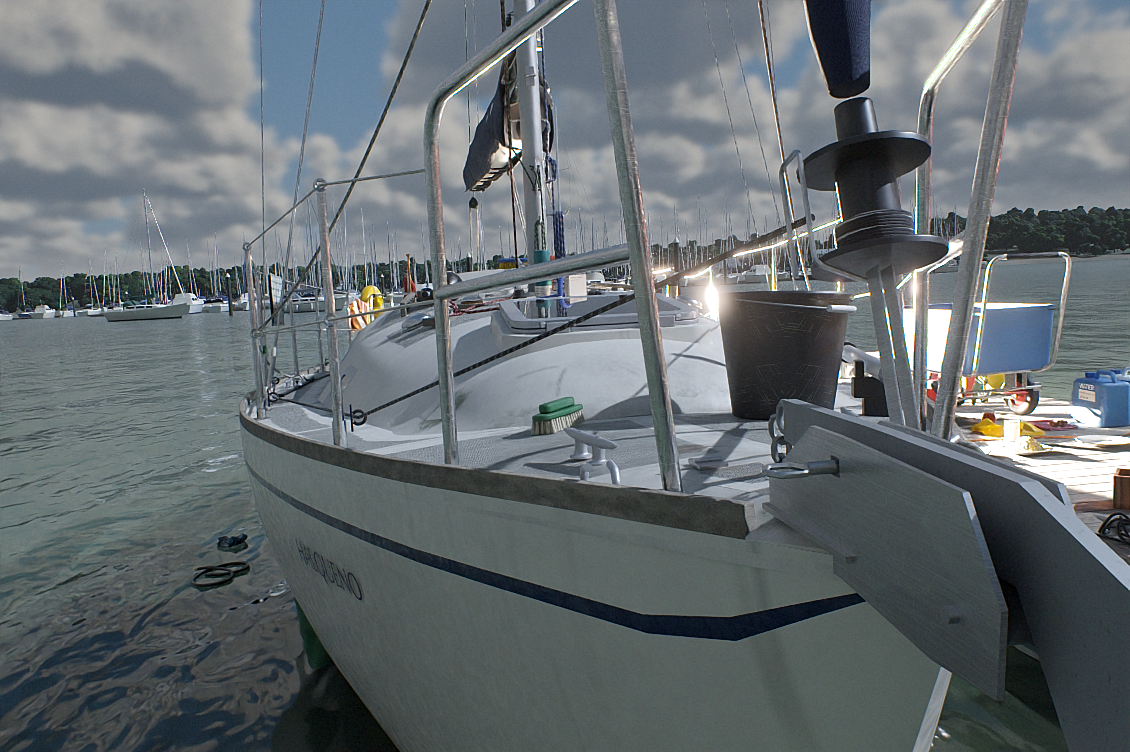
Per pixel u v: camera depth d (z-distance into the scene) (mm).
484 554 1371
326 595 2196
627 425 1839
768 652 957
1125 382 4916
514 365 2222
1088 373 5117
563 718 1322
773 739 999
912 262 925
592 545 1147
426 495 1496
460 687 1593
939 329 5261
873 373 1933
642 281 1015
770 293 1760
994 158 1047
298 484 2141
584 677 1239
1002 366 5133
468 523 1393
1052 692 551
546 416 1807
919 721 867
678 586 1036
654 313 1026
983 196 1056
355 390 2949
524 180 3796
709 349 2299
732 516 953
